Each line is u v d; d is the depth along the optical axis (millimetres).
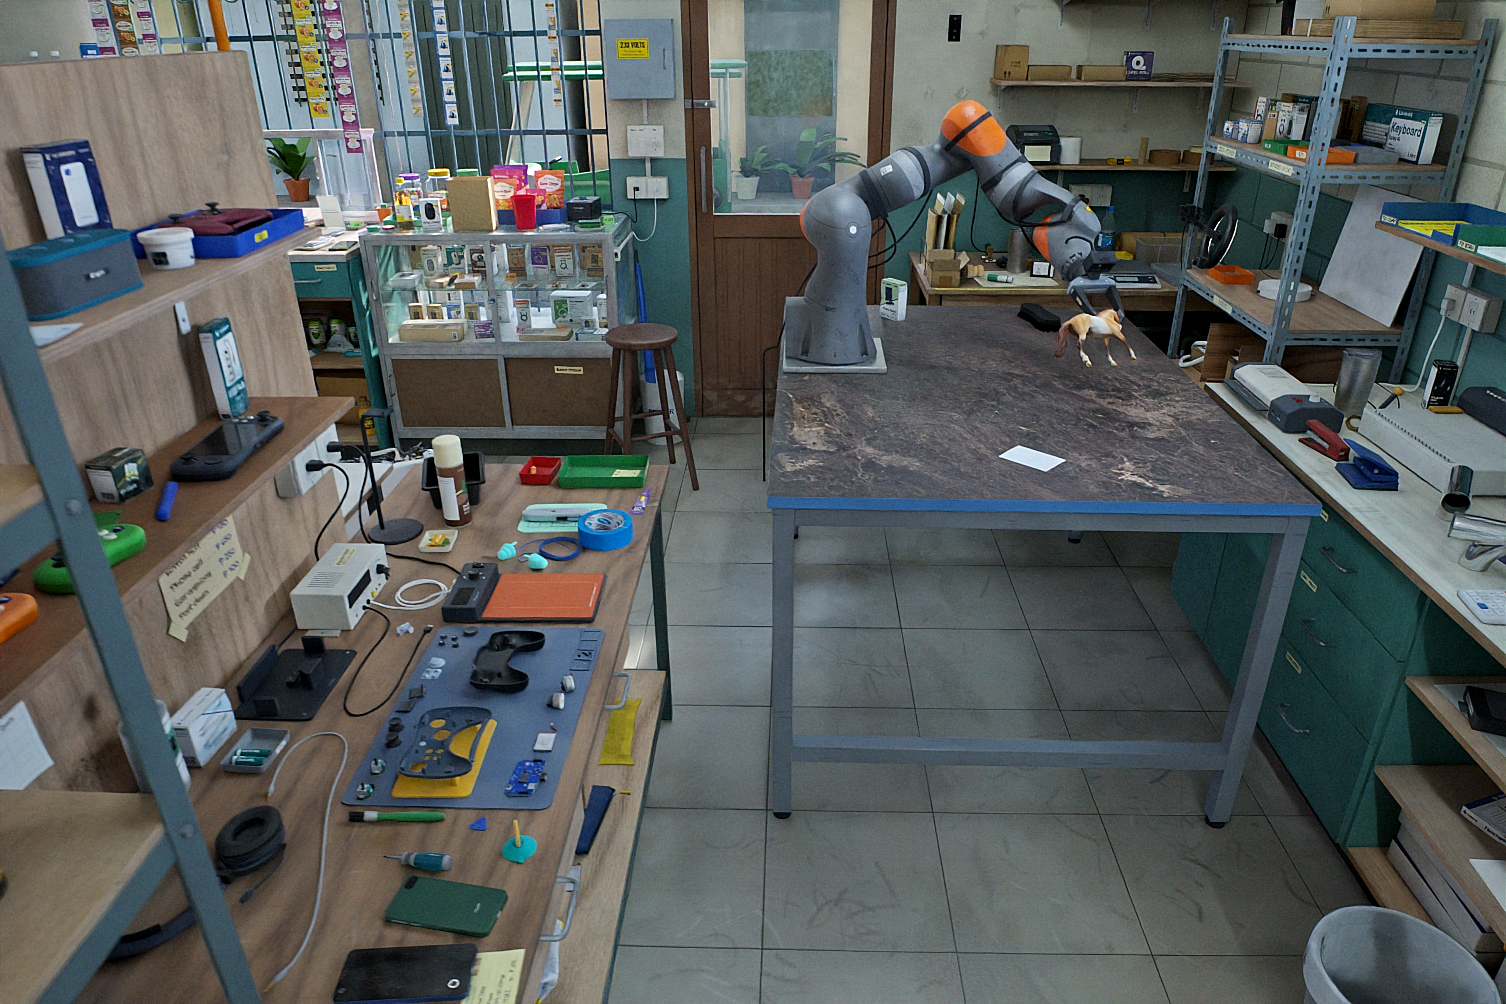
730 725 2680
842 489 2005
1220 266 3440
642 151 4194
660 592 2520
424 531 2101
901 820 2356
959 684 2839
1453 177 2640
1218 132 4127
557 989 1752
